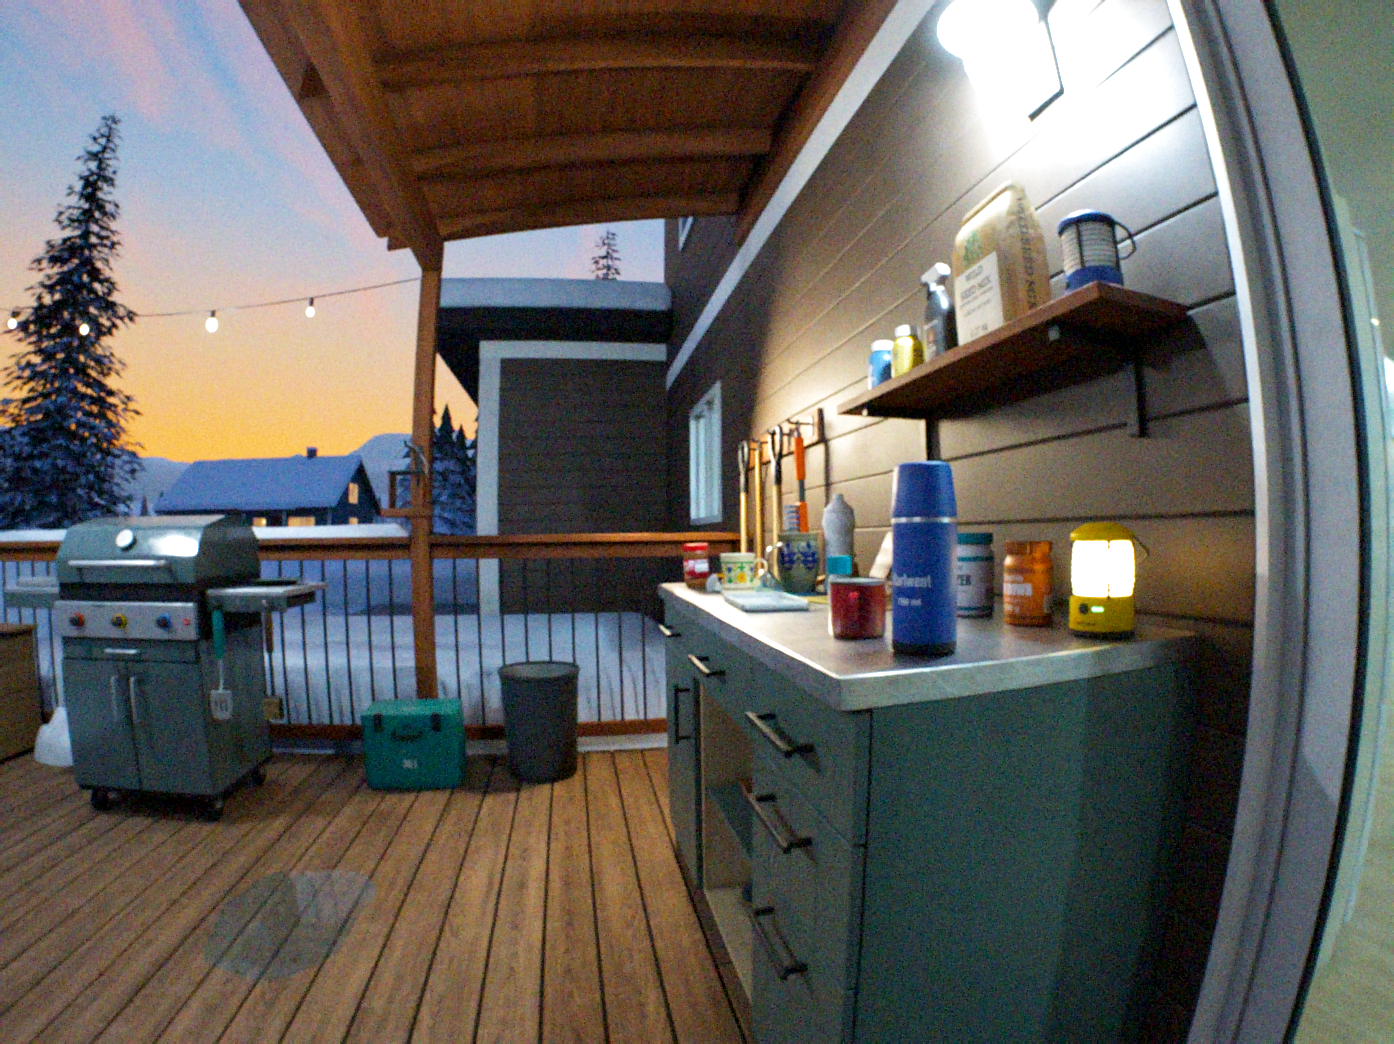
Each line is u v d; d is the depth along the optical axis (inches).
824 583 65.92
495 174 103.52
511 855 77.42
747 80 88.89
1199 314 30.60
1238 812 27.64
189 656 73.74
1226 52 26.44
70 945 41.97
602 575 235.82
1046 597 37.67
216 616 75.58
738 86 90.24
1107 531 31.60
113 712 70.50
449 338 219.93
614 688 128.90
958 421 56.74
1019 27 39.83
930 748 27.10
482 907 64.22
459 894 66.52
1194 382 31.47
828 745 29.25
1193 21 27.34
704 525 172.07
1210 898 28.54
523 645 150.89
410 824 84.10
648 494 239.72
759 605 50.24
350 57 55.44
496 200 112.74
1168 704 30.64
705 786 63.44
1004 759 28.03
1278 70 23.96
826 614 47.85
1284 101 24.14
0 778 72.86
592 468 235.16
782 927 35.45
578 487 234.03
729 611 50.95
